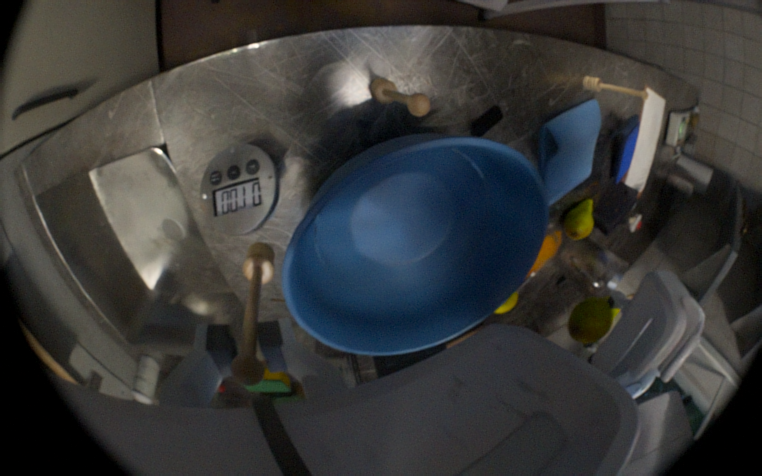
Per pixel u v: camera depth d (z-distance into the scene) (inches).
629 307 5.21
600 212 15.97
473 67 9.39
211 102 7.17
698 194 27.25
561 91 11.12
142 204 13.53
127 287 12.47
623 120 14.04
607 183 16.08
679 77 28.61
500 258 10.24
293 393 13.84
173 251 15.76
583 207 14.38
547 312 19.23
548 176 12.58
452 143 5.61
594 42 51.53
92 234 9.68
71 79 8.28
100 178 11.15
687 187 20.62
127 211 13.09
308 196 9.54
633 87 13.28
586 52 10.71
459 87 9.56
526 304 19.09
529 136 11.50
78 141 4.92
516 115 10.82
